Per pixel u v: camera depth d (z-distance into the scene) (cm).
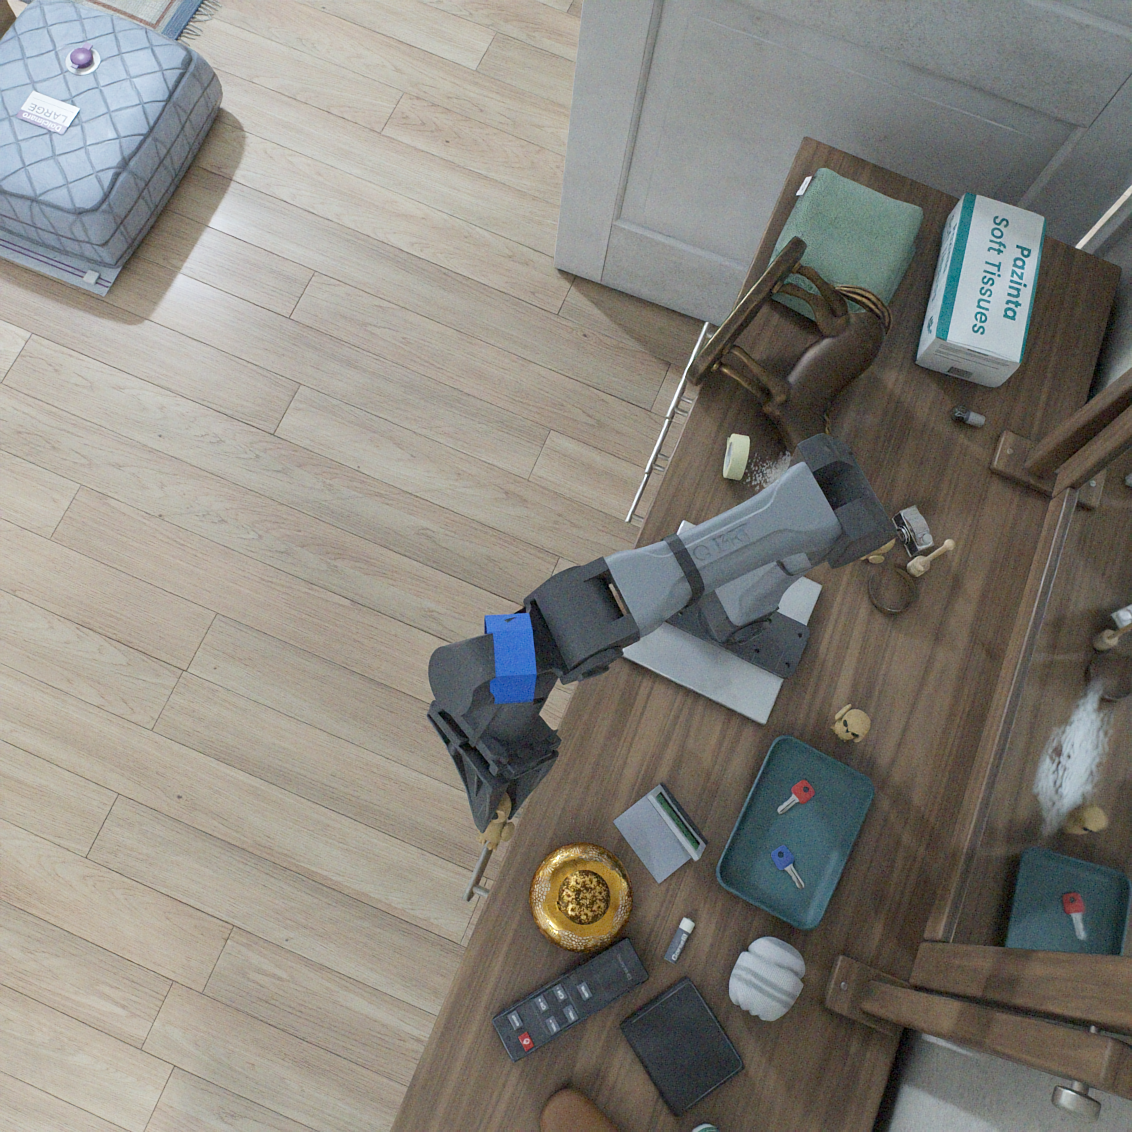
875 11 148.7
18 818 197.1
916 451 137.3
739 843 121.4
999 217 139.8
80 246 220.0
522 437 226.4
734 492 133.7
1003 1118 94.6
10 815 197.2
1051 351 143.1
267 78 246.2
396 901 198.6
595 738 123.8
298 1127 186.7
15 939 191.3
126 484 216.6
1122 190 162.4
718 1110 113.8
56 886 194.4
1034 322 144.1
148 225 229.3
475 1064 113.2
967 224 139.1
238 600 211.8
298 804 201.9
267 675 208.2
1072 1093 73.3
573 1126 108.8
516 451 225.4
